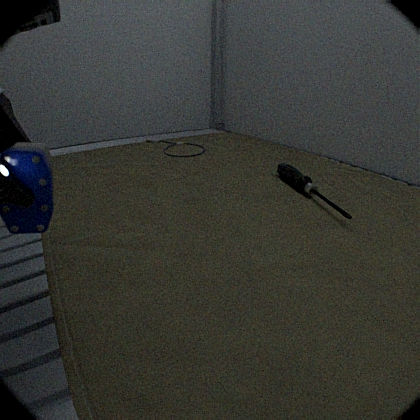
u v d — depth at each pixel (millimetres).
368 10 430
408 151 467
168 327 181
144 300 203
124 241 277
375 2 409
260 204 370
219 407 132
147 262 246
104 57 640
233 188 423
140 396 136
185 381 146
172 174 478
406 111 447
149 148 656
